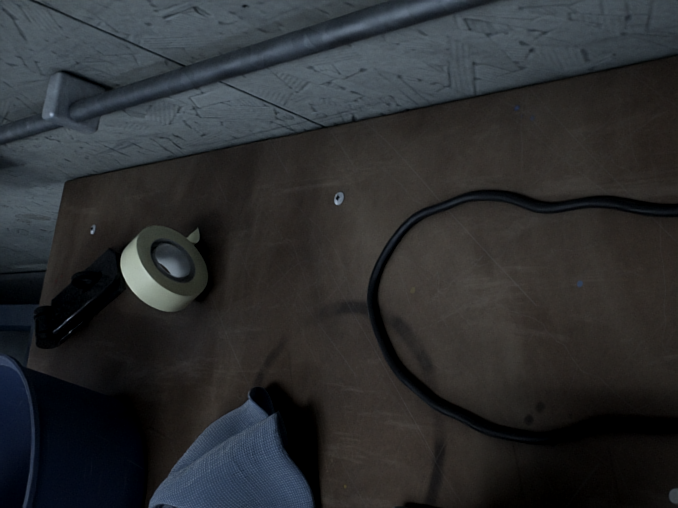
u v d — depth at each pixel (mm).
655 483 408
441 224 529
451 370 500
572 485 435
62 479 621
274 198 641
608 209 455
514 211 495
